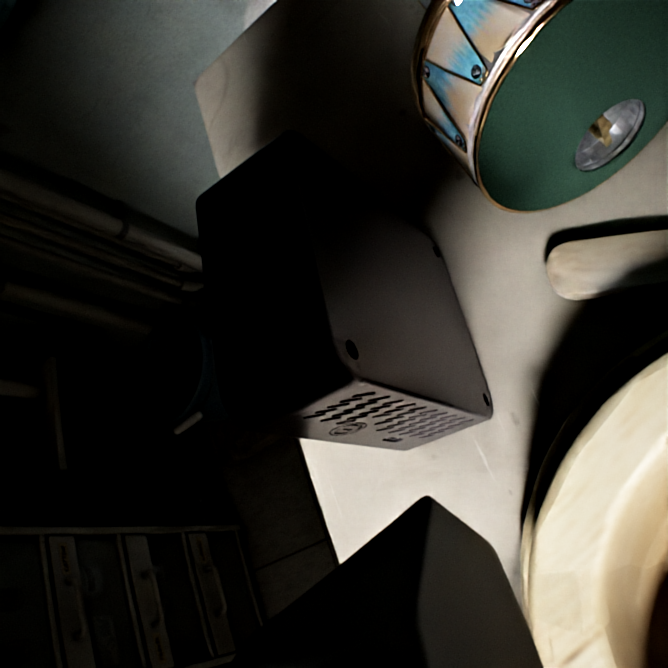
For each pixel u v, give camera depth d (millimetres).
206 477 1478
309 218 117
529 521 144
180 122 980
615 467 114
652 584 118
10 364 1284
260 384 112
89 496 1469
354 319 115
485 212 186
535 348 166
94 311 1258
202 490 1477
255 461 1389
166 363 1368
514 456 163
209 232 132
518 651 57
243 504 1382
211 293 127
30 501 1260
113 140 963
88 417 1609
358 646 57
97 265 1225
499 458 165
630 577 115
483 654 53
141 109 928
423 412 139
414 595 55
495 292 178
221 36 860
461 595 59
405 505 180
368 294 126
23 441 1165
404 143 212
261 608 1280
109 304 1355
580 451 120
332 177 138
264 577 1295
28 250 1030
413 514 75
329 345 104
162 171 1064
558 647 112
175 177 1088
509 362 170
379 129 221
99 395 1470
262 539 1323
